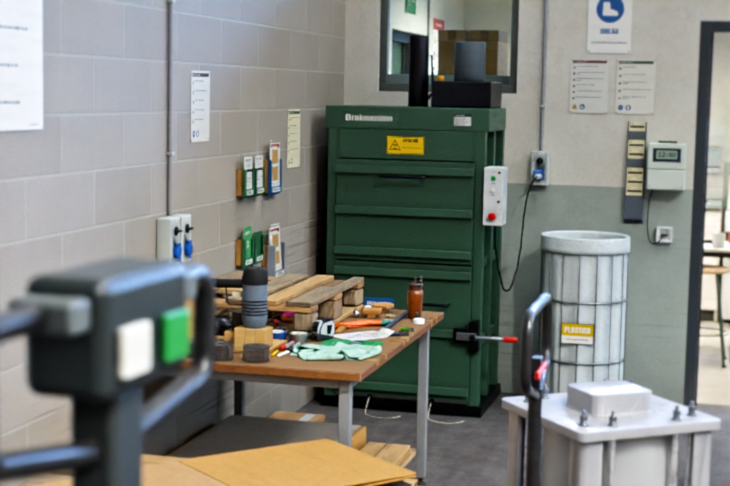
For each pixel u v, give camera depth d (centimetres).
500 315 791.5
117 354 122.1
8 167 433.8
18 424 447.5
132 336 122.7
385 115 729.1
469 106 731.4
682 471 635.0
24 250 446.1
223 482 417.1
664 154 746.6
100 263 130.8
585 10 762.8
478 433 698.7
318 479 422.6
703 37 748.2
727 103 1095.0
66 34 467.3
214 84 602.2
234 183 632.1
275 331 528.9
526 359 311.8
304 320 532.2
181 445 584.2
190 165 579.7
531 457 331.8
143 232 536.2
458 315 728.3
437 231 726.8
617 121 764.2
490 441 683.1
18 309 114.4
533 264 783.8
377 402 745.6
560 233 763.1
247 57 641.3
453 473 624.3
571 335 727.1
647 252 766.9
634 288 770.7
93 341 120.3
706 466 371.0
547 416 369.7
